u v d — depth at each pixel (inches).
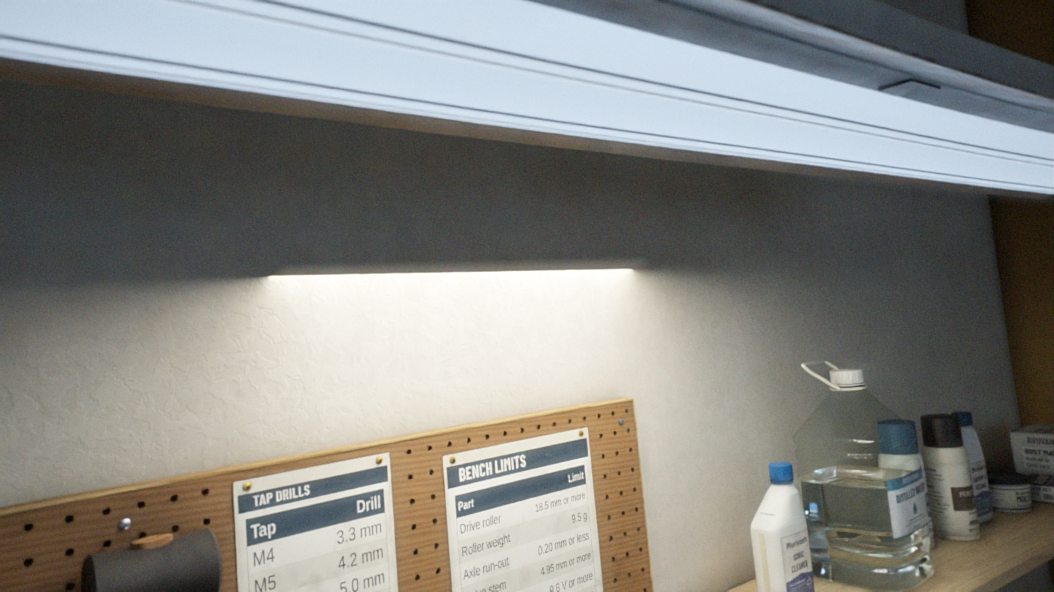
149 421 25.78
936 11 69.64
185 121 27.61
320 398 29.55
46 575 22.84
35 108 24.79
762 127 18.20
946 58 19.18
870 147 21.37
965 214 68.81
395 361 31.74
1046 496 56.31
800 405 49.69
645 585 37.94
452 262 34.07
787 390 49.00
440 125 15.75
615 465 37.62
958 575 42.82
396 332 31.91
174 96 12.65
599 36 11.55
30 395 23.83
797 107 15.17
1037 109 22.84
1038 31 69.38
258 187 28.98
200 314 27.17
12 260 23.93
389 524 29.69
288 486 27.42
